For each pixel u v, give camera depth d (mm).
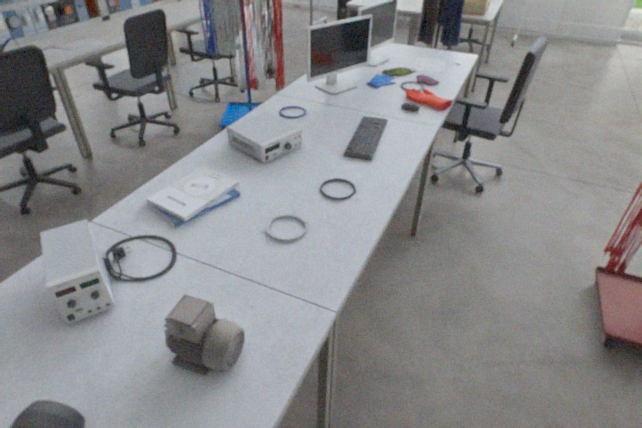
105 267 1407
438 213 2924
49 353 1146
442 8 3819
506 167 3430
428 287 2375
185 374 1103
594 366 1994
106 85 3308
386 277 2431
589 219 2898
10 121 2540
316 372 1945
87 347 1163
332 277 1388
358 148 2037
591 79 5105
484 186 3202
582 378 1944
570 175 3349
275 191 1777
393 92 2674
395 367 1972
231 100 4417
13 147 2614
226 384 1083
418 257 2568
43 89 2644
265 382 1089
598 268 2394
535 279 2438
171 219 1587
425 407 1822
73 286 1158
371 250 1511
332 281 1374
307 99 2562
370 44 3010
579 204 3037
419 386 1899
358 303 2274
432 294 2334
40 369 1108
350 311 2230
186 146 3618
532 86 4886
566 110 4358
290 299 1311
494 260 2559
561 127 4037
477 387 1899
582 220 2888
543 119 4174
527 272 2482
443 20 3820
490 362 2002
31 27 3394
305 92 2649
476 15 4395
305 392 1867
